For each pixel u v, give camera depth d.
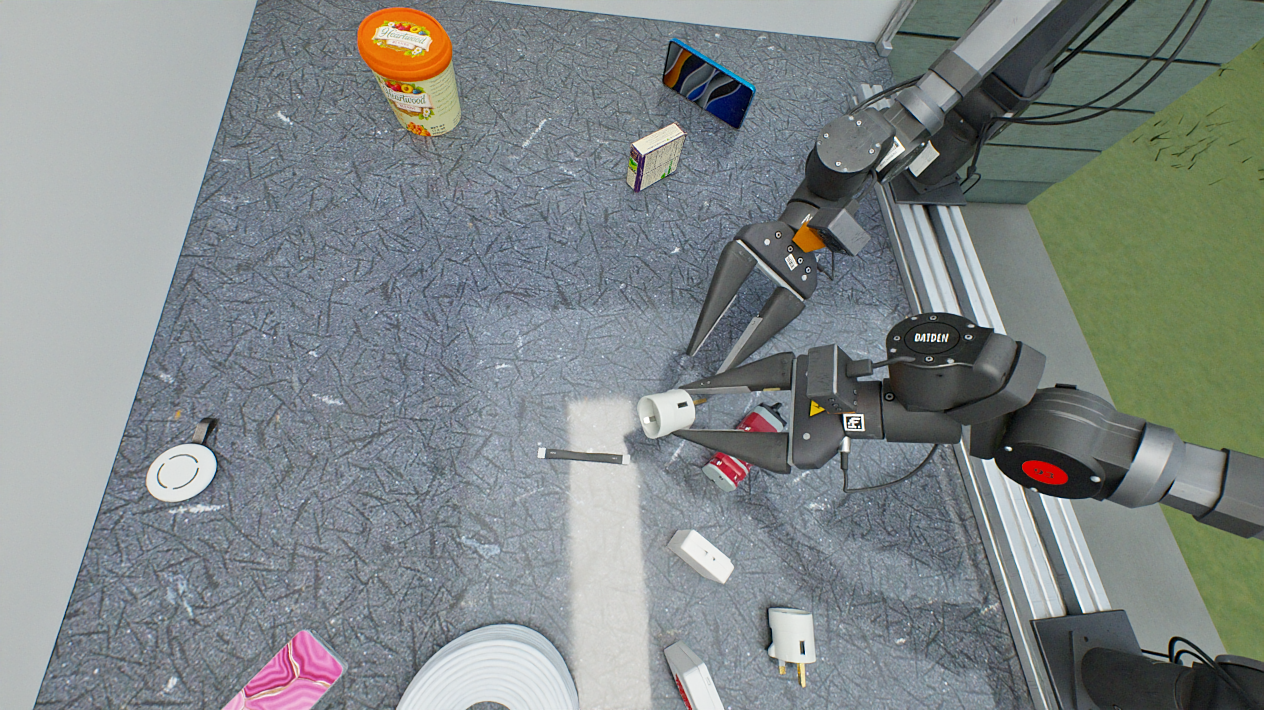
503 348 0.578
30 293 0.405
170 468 0.468
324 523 0.482
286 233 0.588
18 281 0.397
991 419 0.316
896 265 0.721
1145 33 1.330
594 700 0.464
